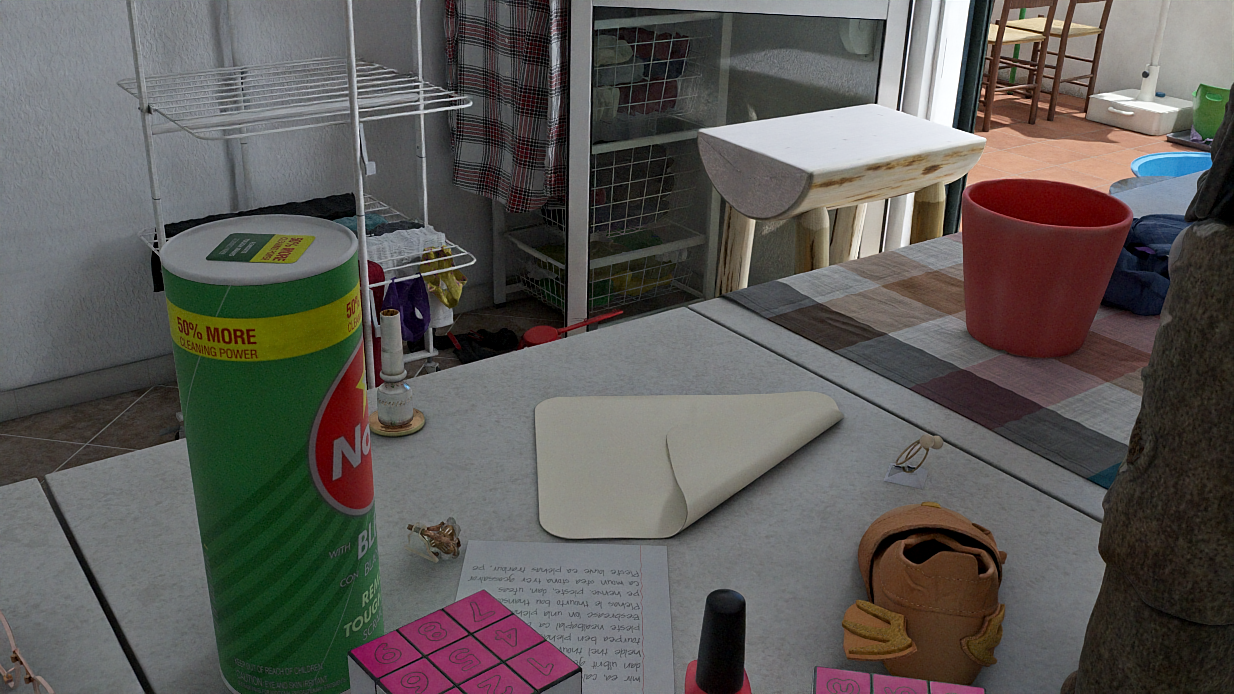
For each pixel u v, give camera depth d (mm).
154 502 576
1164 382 379
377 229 2762
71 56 2590
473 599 419
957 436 662
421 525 565
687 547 554
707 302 836
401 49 3061
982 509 592
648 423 661
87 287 2793
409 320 2580
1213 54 5880
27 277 2701
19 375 2768
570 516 574
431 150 3220
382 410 645
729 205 2493
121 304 2857
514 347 3235
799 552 553
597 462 621
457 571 531
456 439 643
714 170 2424
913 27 2718
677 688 464
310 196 3055
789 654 484
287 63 2840
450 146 3251
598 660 477
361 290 2445
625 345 764
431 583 523
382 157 3139
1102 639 421
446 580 525
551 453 630
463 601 418
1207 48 5899
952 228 3075
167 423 2789
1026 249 720
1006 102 6360
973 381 726
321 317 389
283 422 395
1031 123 5897
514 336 3232
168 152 2795
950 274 899
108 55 2636
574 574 531
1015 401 702
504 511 578
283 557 416
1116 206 759
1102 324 816
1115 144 5578
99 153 2700
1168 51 6072
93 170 2706
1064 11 6512
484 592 423
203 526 424
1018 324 748
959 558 441
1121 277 821
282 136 2952
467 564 536
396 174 3182
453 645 396
